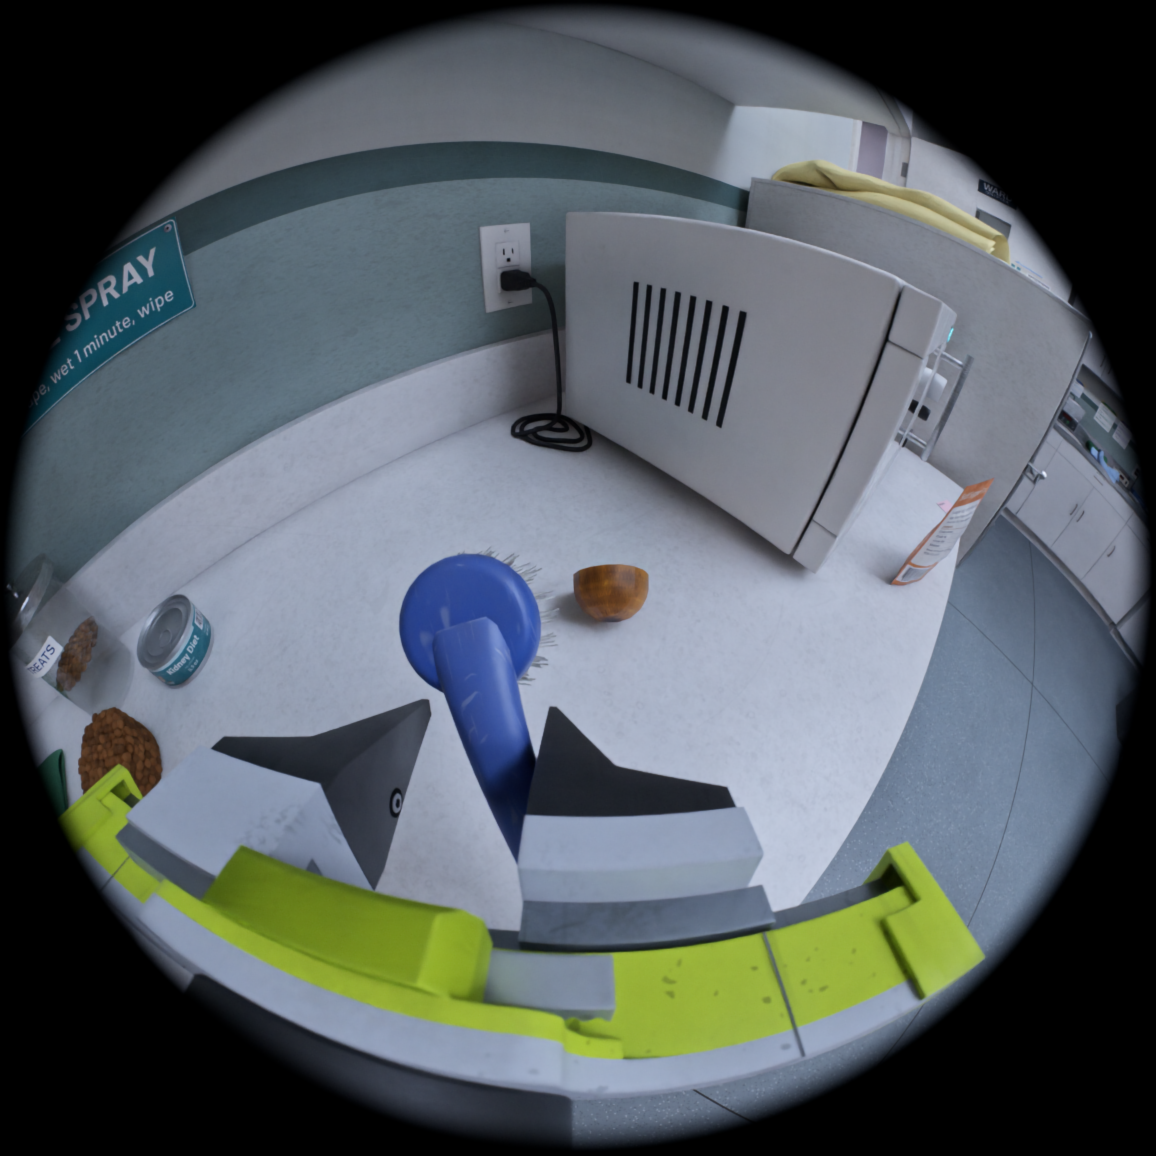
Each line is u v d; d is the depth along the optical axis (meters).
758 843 0.050
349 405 0.375
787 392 0.263
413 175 0.253
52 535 0.168
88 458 0.181
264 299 0.249
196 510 0.302
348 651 0.290
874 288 0.165
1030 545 1.775
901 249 0.366
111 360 0.158
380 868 0.074
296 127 0.140
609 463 0.451
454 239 0.337
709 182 0.457
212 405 0.272
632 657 0.294
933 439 0.382
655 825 0.056
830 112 0.244
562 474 0.435
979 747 0.970
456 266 0.363
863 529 0.394
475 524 0.383
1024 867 0.586
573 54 0.198
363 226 0.265
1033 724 0.966
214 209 0.149
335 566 0.347
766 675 0.282
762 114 0.370
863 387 0.213
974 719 1.049
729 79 0.242
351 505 0.405
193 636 0.255
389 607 0.318
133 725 0.182
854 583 0.341
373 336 0.359
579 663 0.290
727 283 0.245
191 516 0.300
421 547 0.363
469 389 0.469
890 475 0.477
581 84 0.241
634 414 0.406
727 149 0.414
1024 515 1.757
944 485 0.480
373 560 0.352
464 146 0.255
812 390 0.246
